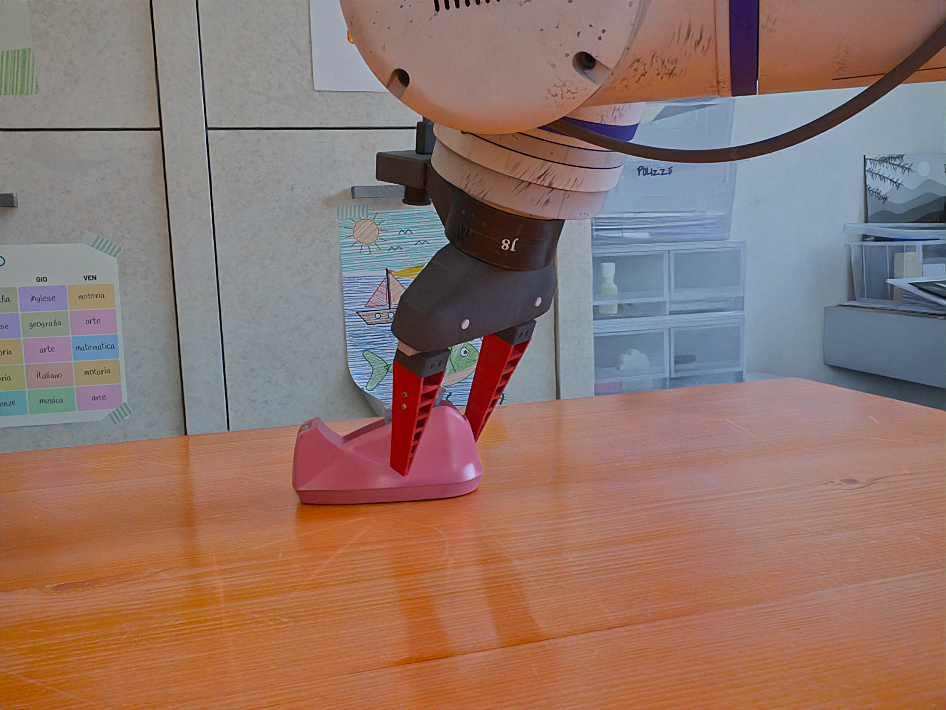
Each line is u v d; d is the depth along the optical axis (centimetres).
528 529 48.3
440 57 27.7
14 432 104.7
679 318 132.8
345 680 32.7
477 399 56.7
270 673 33.4
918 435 65.6
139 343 107.4
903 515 48.3
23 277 102.9
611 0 25.7
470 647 34.9
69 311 104.7
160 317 107.7
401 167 50.0
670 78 29.3
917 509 49.2
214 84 106.3
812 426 69.6
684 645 34.4
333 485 53.3
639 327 131.3
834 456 60.7
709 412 76.0
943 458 59.2
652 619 36.8
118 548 47.6
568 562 43.3
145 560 45.7
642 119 130.6
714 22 27.0
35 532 50.8
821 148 185.8
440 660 33.9
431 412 54.6
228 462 65.0
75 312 104.9
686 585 40.1
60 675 33.8
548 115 27.9
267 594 40.8
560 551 44.8
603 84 27.6
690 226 136.0
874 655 33.1
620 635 35.4
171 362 108.7
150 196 105.8
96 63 102.5
